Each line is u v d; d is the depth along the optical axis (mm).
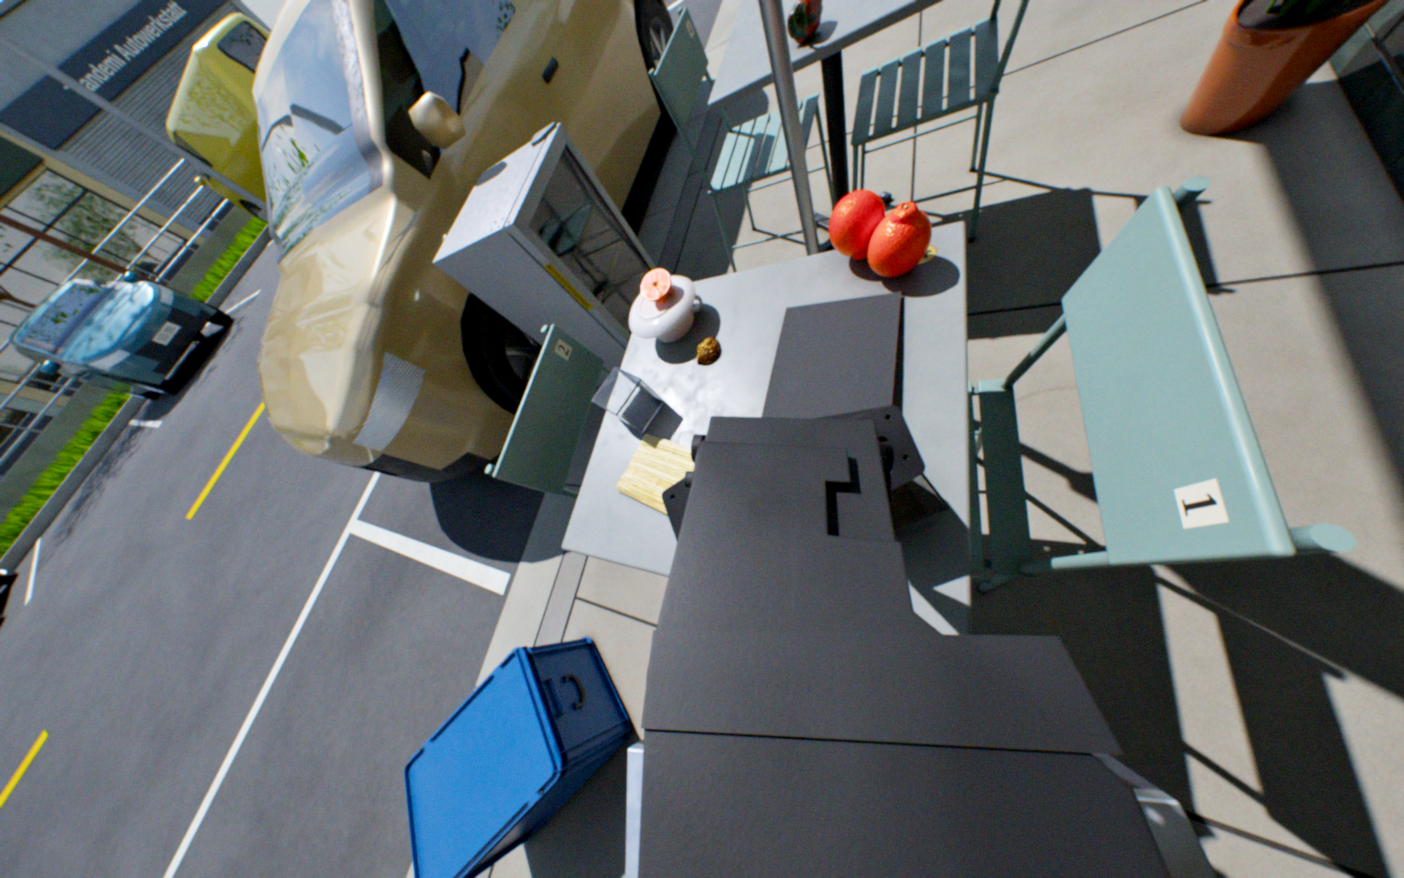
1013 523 565
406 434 1408
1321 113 946
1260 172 958
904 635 53
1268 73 898
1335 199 871
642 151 2223
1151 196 335
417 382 1306
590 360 820
